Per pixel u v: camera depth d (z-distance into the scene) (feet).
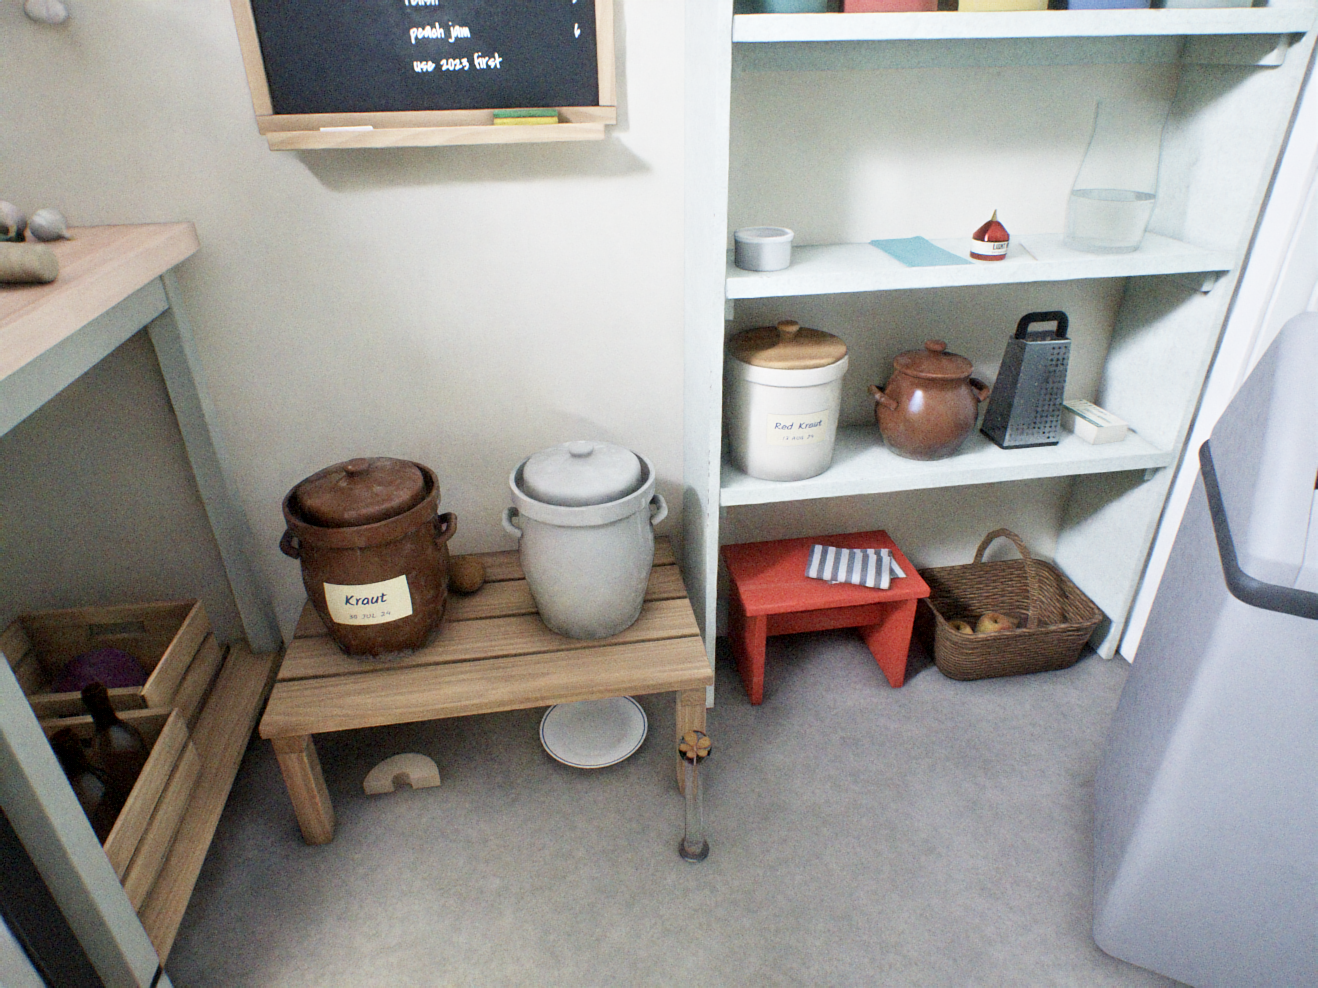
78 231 3.806
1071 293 4.907
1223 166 4.161
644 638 4.345
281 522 4.833
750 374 4.203
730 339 4.446
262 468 4.657
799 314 4.708
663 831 4.290
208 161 3.890
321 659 4.231
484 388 4.632
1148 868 3.337
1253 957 3.306
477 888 4.016
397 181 4.056
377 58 3.759
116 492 4.593
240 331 4.282
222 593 4.998
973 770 4.615
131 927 3.141
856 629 5.730
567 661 4.189
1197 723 2.981
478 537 5.084
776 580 4.929
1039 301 4.900
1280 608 2.655
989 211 4.589
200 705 4.584
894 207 4.496
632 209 4.290
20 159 3.771
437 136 3.740
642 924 3.840
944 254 4.199
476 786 4.568
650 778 4.599
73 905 2.916
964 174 4.468
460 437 4.750
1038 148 4.462
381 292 4.297
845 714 5.012
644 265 4.439
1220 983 3.433
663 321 4.605
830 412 4.337
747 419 4.355
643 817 4.369
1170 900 3.358
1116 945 3.584
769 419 4.276
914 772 4.609
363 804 4.471
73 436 4.409
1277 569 2.625
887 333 4.848
